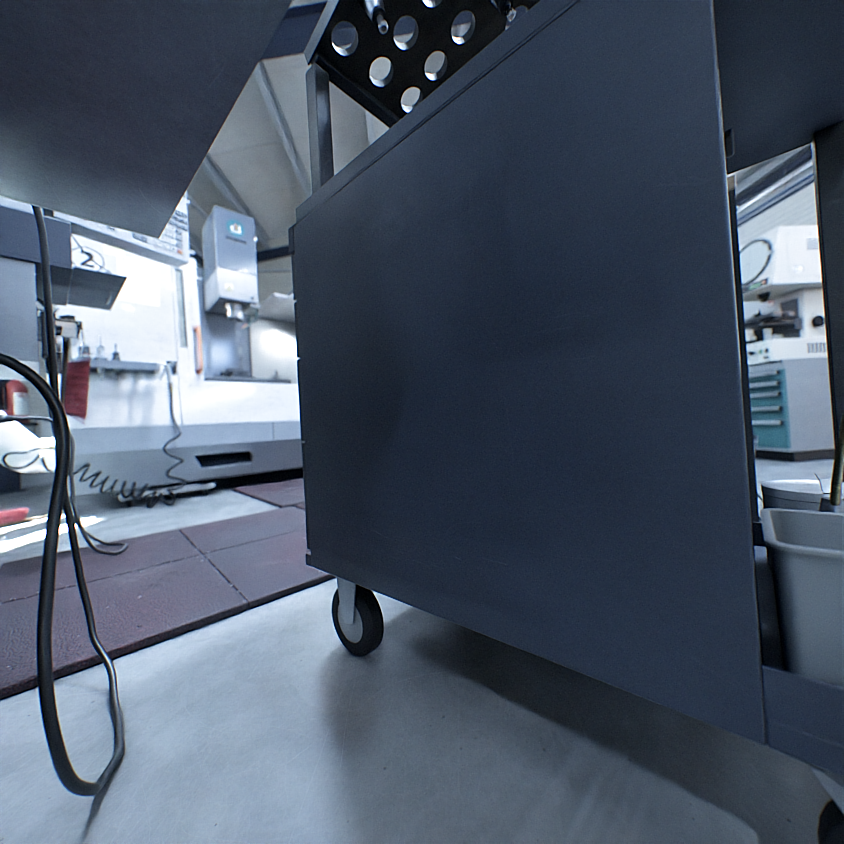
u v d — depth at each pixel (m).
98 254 2.238
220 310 3.546
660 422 0.304
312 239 0.641
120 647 0.694
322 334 0.628
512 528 0.397
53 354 0.604
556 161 0.355
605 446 0.333
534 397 0.377
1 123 0.368
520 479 0.390
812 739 0.250
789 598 0.283
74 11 0.276
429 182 0.462
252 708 0.543
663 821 0.362
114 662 0.677
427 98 0.460
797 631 0.281
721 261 0.275
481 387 0.419
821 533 0.356
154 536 1.471
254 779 0.431
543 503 0.373
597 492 0.338
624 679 0.328
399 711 0.521
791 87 0.445
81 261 2.179
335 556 0.620
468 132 0.421
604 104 0.326
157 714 0.542
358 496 0.574
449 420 0.451
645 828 0.357
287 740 0.483
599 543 0.338
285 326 4.366
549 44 0.357
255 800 0.406
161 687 0.601
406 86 0.729
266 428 2.770
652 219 0.304
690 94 0.285
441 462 0.461
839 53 0.405
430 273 0.465
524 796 0.394
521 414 0.387
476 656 0.633
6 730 0.529
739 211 6.355
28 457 2.005
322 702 0.547
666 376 0.300
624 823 0.362
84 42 0.298
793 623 0.282
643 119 0.306
